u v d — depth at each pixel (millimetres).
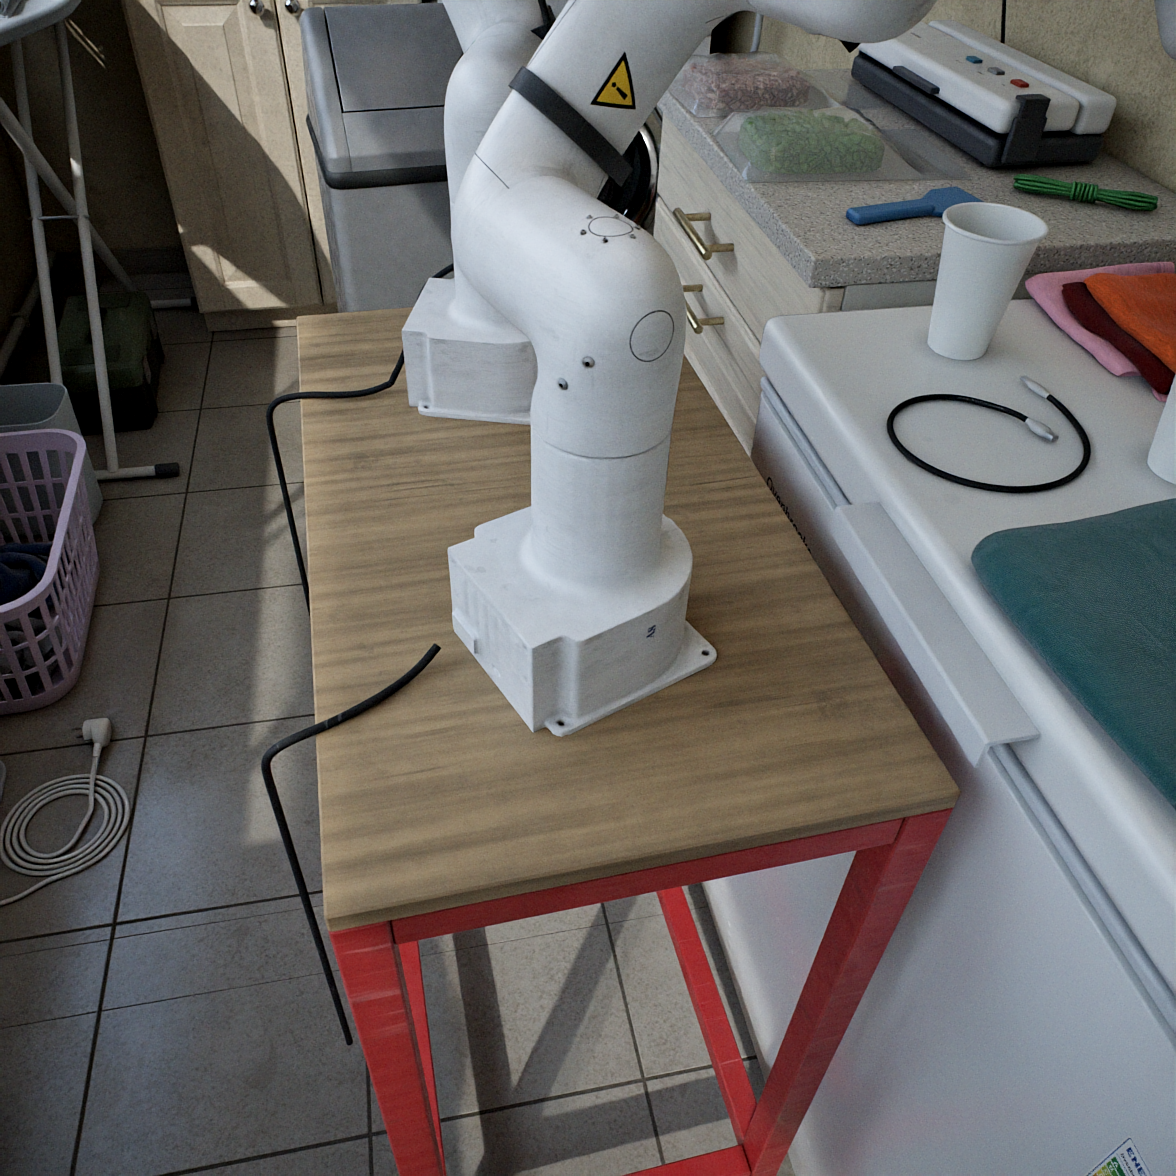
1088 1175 558
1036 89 1097
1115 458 731
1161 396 797
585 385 487
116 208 2690
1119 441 749
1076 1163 569
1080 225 993
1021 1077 617
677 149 1344
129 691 1641
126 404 2167
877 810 566
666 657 621
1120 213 1021
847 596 790
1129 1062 514
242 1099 1170
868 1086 859
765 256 1077
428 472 799
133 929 1326
